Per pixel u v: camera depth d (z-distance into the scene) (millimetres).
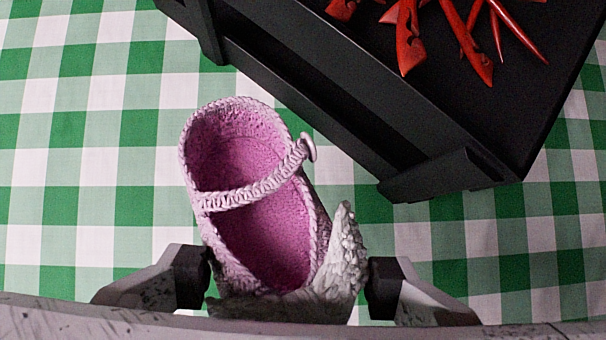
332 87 366
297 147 129
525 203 369
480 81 252
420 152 362
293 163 125
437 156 228
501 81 254
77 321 71
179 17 345
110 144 340
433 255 350
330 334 76
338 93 365
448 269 349
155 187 337
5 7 355
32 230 318
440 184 238
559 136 388
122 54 357
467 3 264
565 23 263
